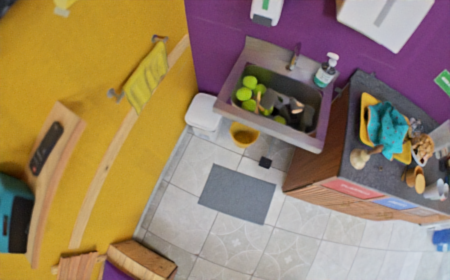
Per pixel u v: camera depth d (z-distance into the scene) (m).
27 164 0.307
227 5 0.781
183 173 1.524
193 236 1.313
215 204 1.429
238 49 1.015
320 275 1.164
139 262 0.885
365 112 0.693
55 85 0.377
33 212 0.257
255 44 0.921
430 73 0.518
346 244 1.280
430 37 0.402
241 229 1.356
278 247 1.296
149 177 1.254
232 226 1.364
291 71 0.905
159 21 0.742
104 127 0.668
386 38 0.438
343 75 0.847
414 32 0.444
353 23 0.468
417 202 0.553
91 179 0.654
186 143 1.631
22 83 0.256
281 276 1.181
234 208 1.422
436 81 0.517
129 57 0.668
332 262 1.212
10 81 0.214
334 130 0.863
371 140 0.643
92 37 0.448
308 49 0.821
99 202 0.738
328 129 0.953
